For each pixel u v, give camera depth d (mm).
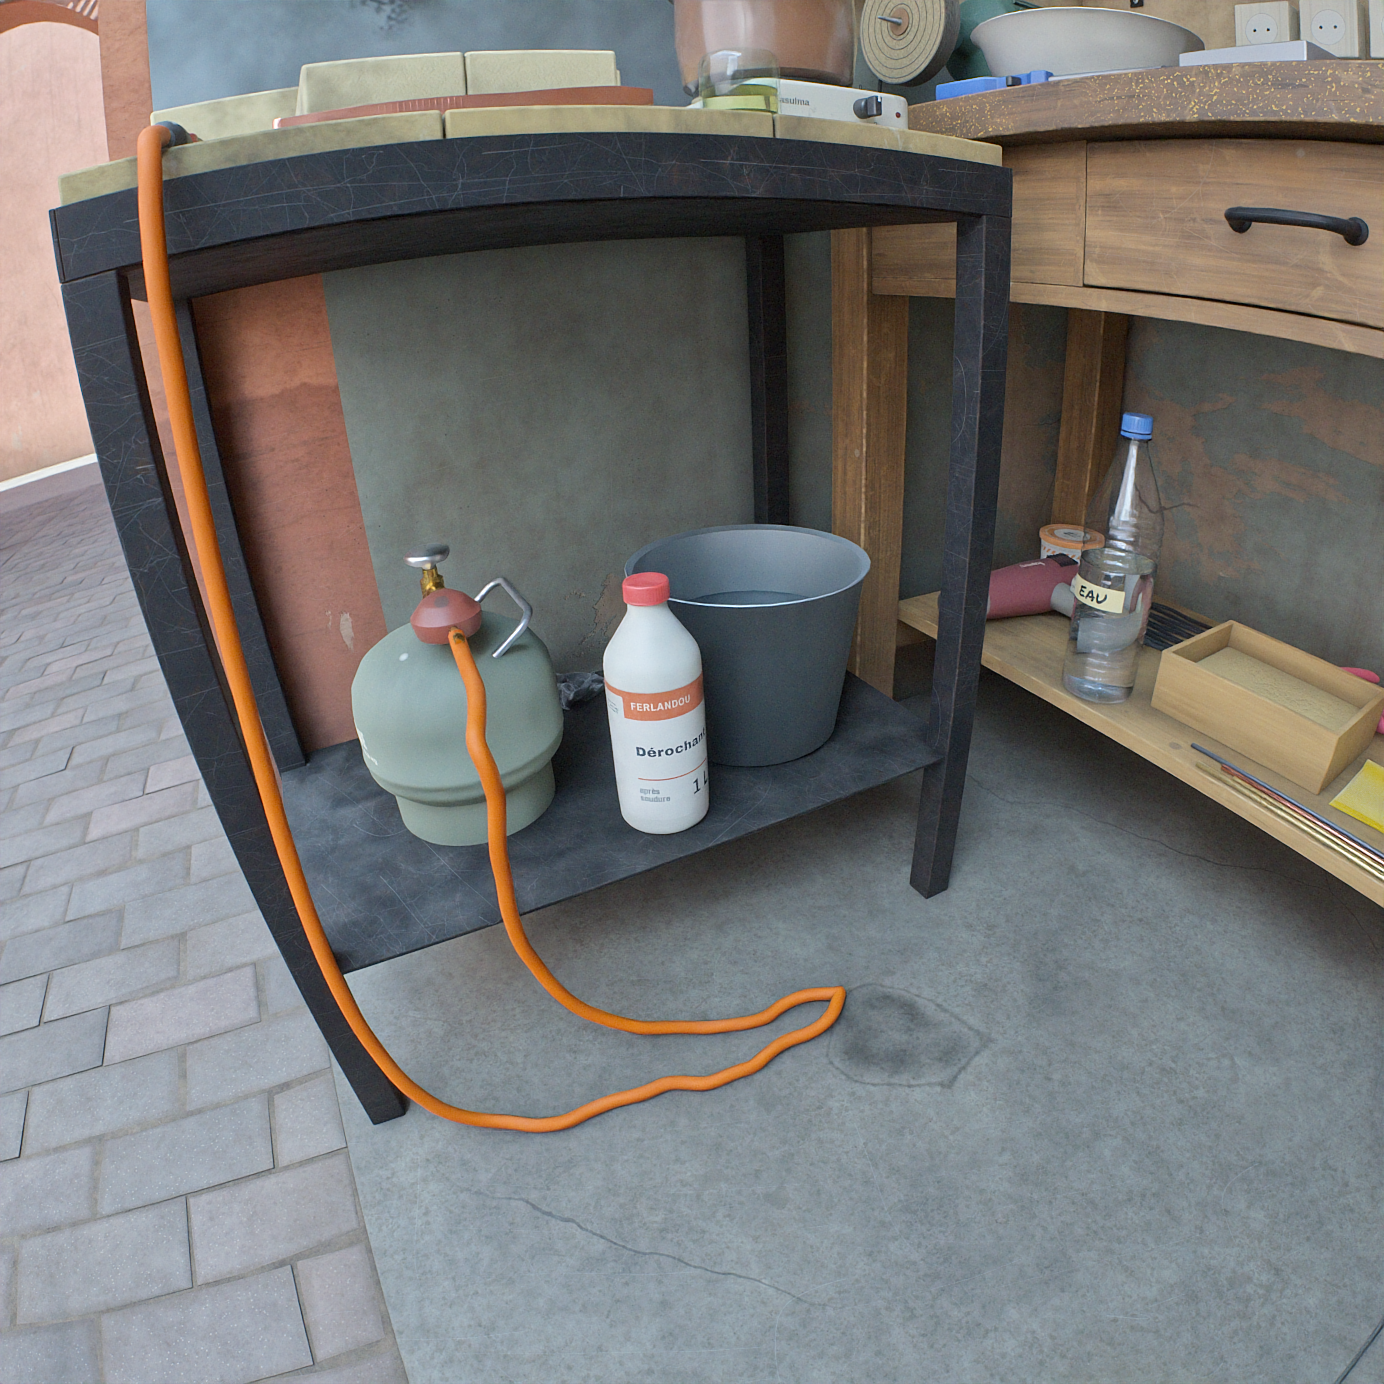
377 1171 657
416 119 385
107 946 906
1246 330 502
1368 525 861
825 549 899
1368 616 896
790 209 556
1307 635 993
